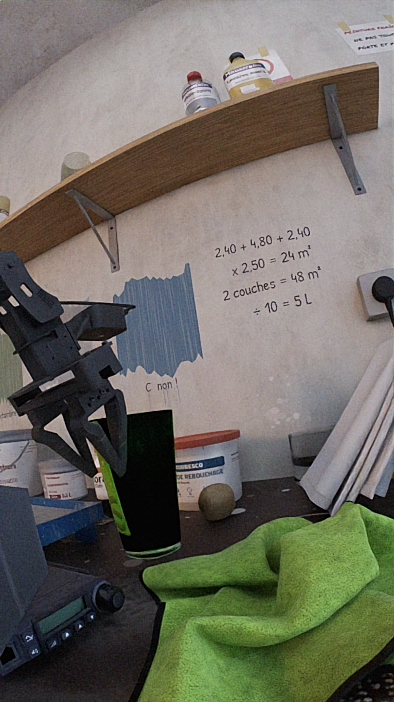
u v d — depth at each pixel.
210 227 0.689
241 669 0.120
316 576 0.147
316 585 0.141
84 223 0.797
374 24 0.546
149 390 0.712
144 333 0.729
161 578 0.219
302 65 0.627
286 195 0.628
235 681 0.110
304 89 0.459
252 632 0.124
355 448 0.335
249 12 0.702
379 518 0.199
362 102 0.482
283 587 0.158
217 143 0.593
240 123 0.542
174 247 0.719
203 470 0.466
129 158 0.599
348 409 0.411
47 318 0.283
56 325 0.304
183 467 0.472
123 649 0.156
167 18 0.834
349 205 0.576
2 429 0.908
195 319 0.684
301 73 0.628
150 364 0.717
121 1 0.838
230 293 0.659
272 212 0.637
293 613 0.132
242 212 0.663
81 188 0.660
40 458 0.833
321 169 0.601
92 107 0.899
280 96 0.477
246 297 0.646
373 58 0.553
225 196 0.681
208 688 0.098
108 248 0.794
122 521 0.311
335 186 0.588
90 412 0.269
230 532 0.354
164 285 0.720
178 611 0.174
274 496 0.469
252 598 0.188
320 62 0.609
